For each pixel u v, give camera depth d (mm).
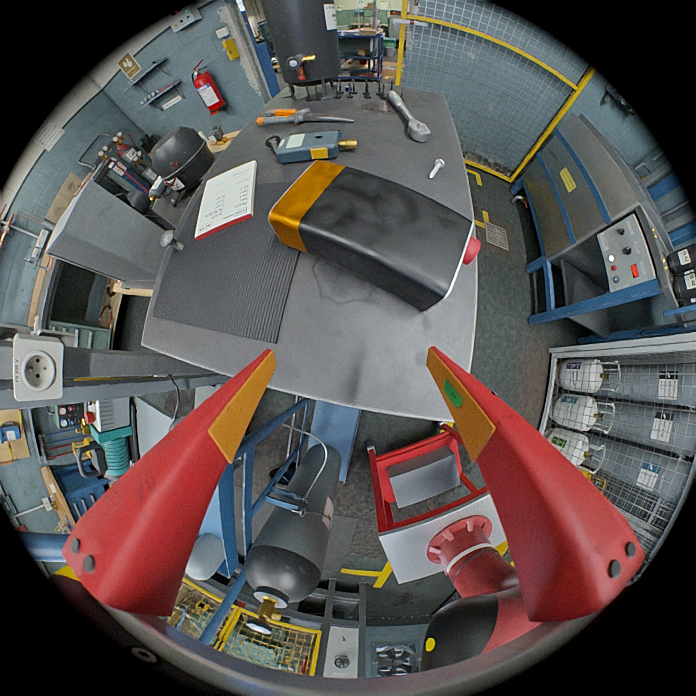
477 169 1103
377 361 221
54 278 361
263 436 407
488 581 164
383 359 220
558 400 872
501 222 1061
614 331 659
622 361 538
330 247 180
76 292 768
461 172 231
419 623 716
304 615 571
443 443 797
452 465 692
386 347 221
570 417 725
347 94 268
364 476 1020
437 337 218
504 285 1034
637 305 420
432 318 219
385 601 894
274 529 378
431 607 836
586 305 527
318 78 208
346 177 167
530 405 967
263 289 231
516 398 982
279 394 1083
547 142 508
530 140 591
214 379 715
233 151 268
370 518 994
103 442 323
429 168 234
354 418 1019
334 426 1023
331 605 690
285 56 134
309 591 246
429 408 213
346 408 1025
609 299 381
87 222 112
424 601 859
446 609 102
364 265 183
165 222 351
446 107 248
